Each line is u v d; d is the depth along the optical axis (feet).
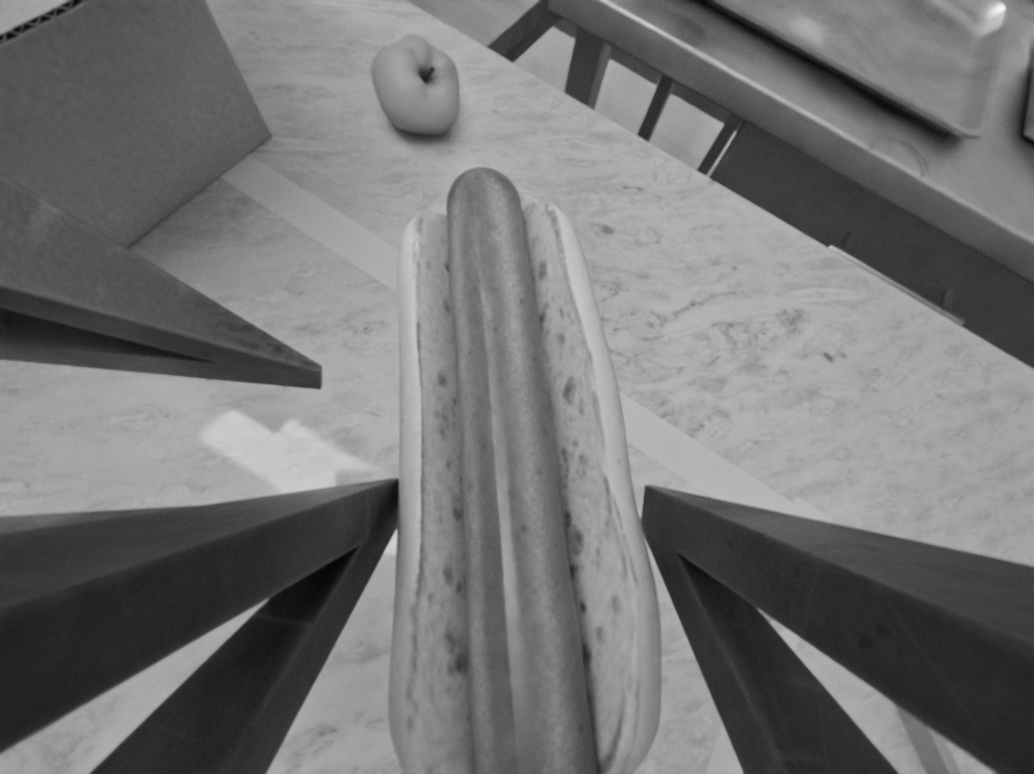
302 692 0.207
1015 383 1.358
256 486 0.915
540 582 0.237
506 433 0.271
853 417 1.216
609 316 1.204
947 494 1.178
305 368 0.268
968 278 1.617
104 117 0.879
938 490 1.178
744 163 1.703
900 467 1.184
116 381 0.942
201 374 0.289
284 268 1.098
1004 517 1.182
